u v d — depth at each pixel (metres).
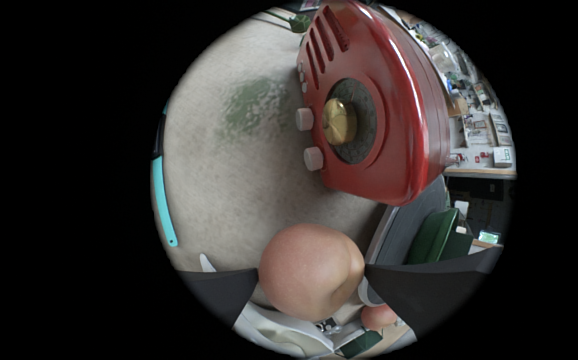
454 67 0.487
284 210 0.106
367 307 0.167
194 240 0.061
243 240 0.088
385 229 0.112
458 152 1.428
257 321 0.073
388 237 0.114
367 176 0.057
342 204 0.134
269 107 0.093
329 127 0.058
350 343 0.112
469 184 2.442
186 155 0.059
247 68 0.075
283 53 0.089
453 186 2.947
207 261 0.061
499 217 1.169
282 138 0.102
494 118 0.768
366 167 0.053
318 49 0.057
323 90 0.066
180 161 0.055
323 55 0.052
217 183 0.077
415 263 0.127
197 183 0.066
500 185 1.422
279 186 0.103
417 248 0.134
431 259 0.103
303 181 0.113
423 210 0.153
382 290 0.051
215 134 0.072
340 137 0.053
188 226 0.059
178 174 0.055
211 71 0.055
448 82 0.731
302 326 0.063
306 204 0.116
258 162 0.094
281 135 0.101
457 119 1.576
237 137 0.083
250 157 0.090
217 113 0.070
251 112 0.086
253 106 0.086
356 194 0.070
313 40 0.056
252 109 0.086
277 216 0.103
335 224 0.132
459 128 1.502
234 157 0.083
